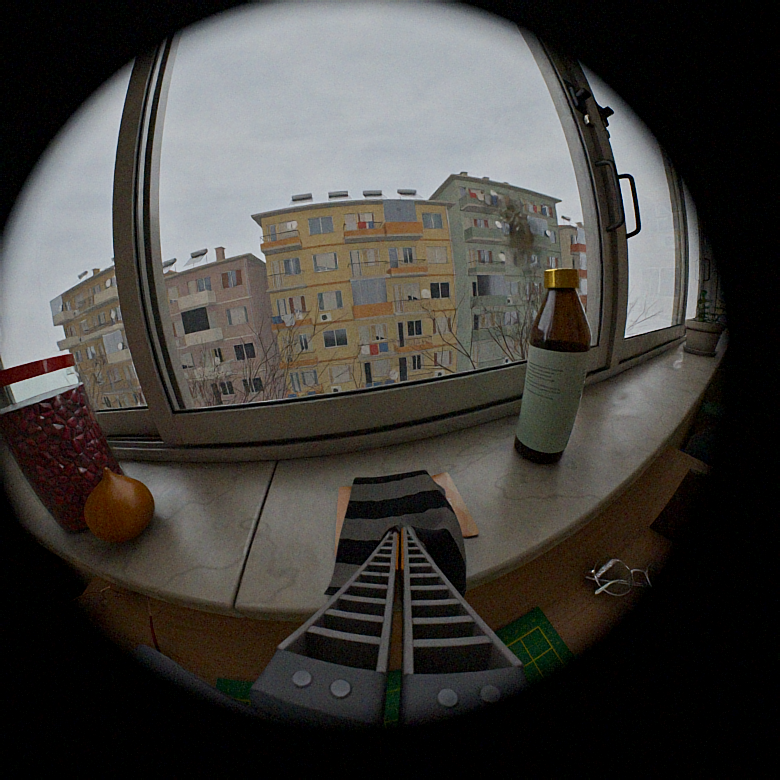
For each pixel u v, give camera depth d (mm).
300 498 183
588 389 270
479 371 258
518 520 119
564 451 169
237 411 234
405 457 227
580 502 109
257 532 143
